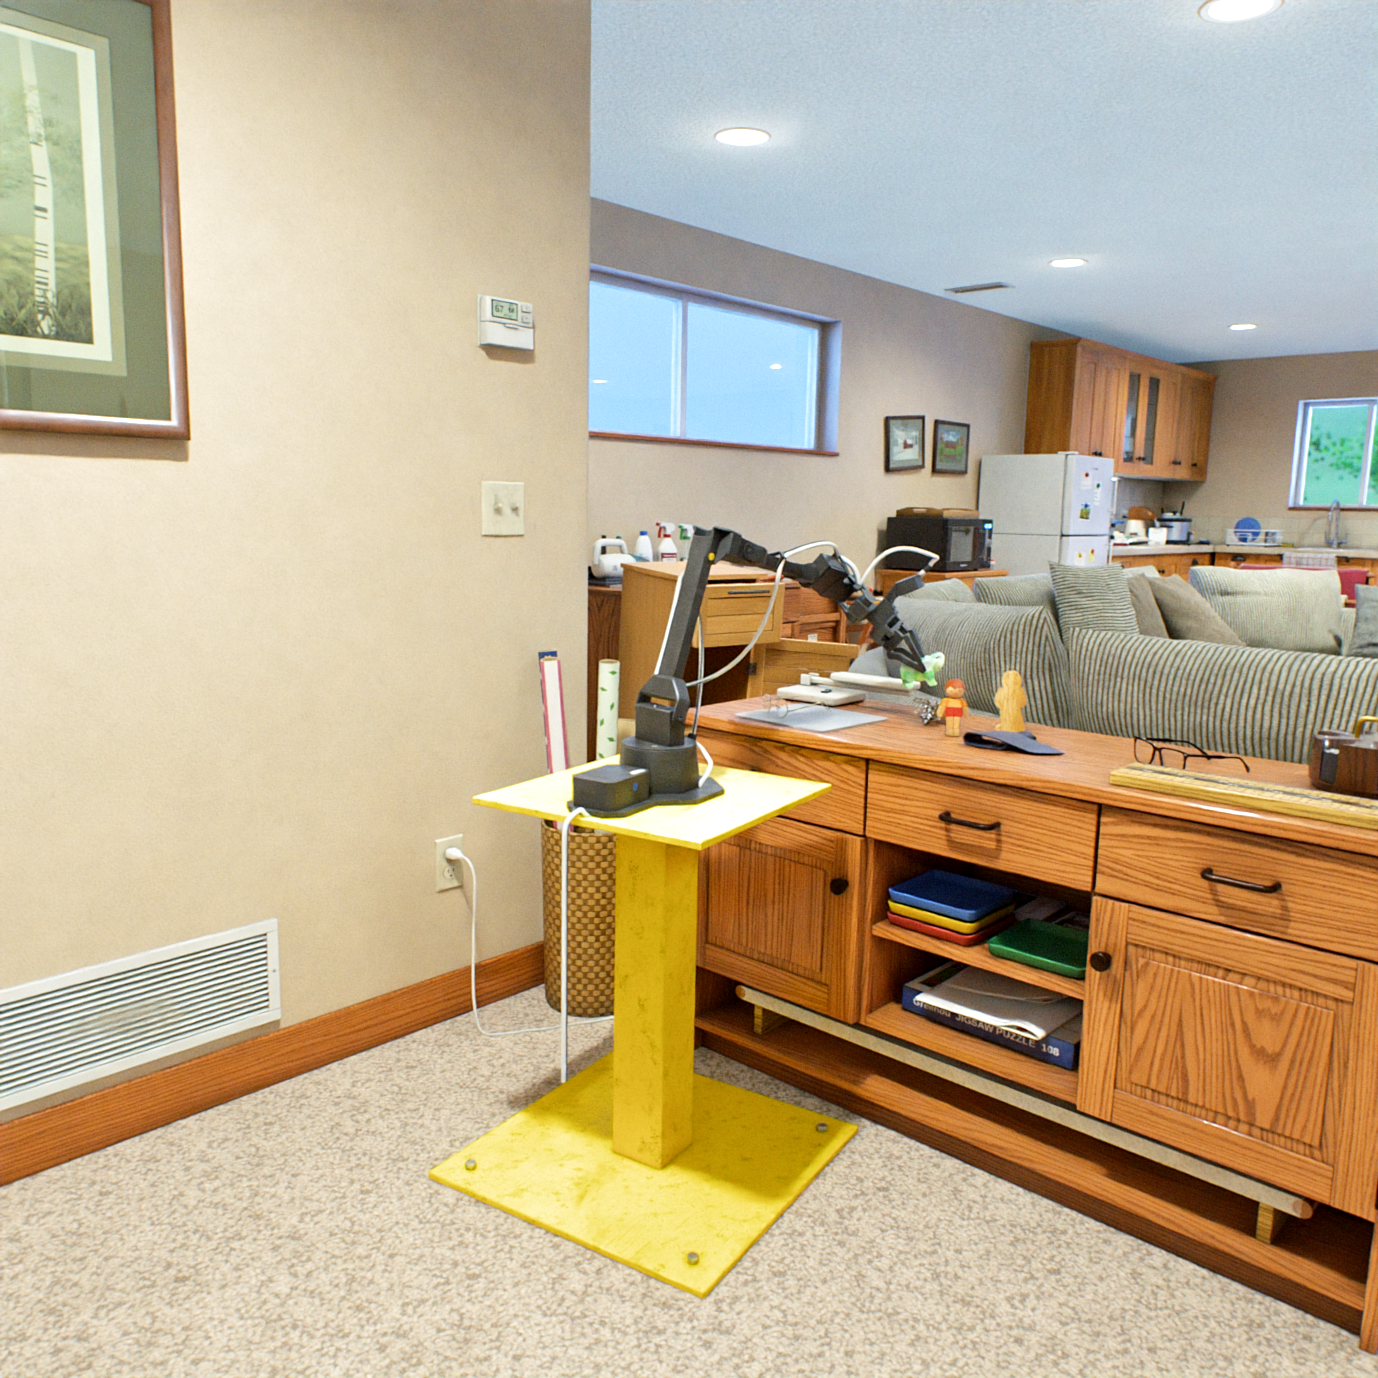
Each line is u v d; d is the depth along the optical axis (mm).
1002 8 2807
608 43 3069
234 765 2091
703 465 5259
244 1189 1879
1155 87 3302
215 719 2054
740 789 1920
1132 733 2203
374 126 2143
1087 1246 1777
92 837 1922
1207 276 5863
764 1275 1694
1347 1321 1602
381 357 2211
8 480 1767
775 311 5663
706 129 3748
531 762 2613
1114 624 4062
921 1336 1576
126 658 1928
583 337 2576
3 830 1821
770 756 2141
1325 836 1498
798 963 2140
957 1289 1673
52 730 1856
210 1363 1500
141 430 1870
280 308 2052
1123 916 1705
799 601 5195
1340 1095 1533
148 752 1974
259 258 2013
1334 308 6672
